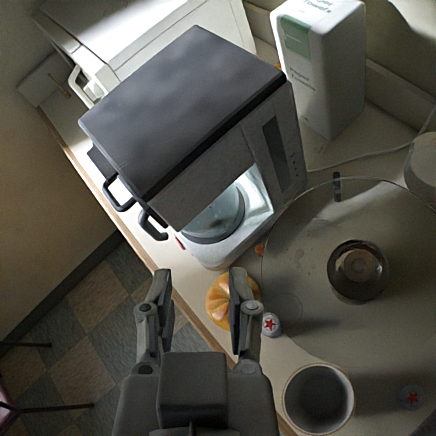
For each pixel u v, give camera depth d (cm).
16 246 147.0
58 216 152.7
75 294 187.2
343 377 48.3
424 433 48.8
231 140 45.7
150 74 50.6
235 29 77.0
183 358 17.3
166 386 15.8
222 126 43.1
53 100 110.3
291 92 46.9
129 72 68.3
